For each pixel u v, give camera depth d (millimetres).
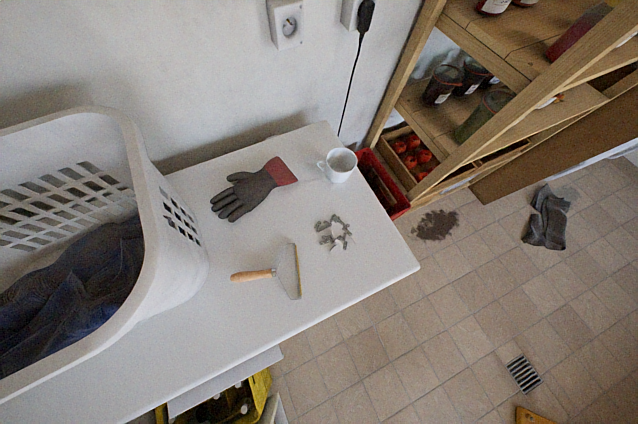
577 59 351
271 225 524
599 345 1132
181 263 324
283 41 449
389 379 1078
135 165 276
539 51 447
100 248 454
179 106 527
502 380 1074
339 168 577
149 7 357
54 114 313
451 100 777
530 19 495
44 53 353
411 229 1396
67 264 440
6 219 600
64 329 381
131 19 361
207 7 388
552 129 952
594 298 1224
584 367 1095
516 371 1136
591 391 1055
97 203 551
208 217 533
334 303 453
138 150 286
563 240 1327
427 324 1175
